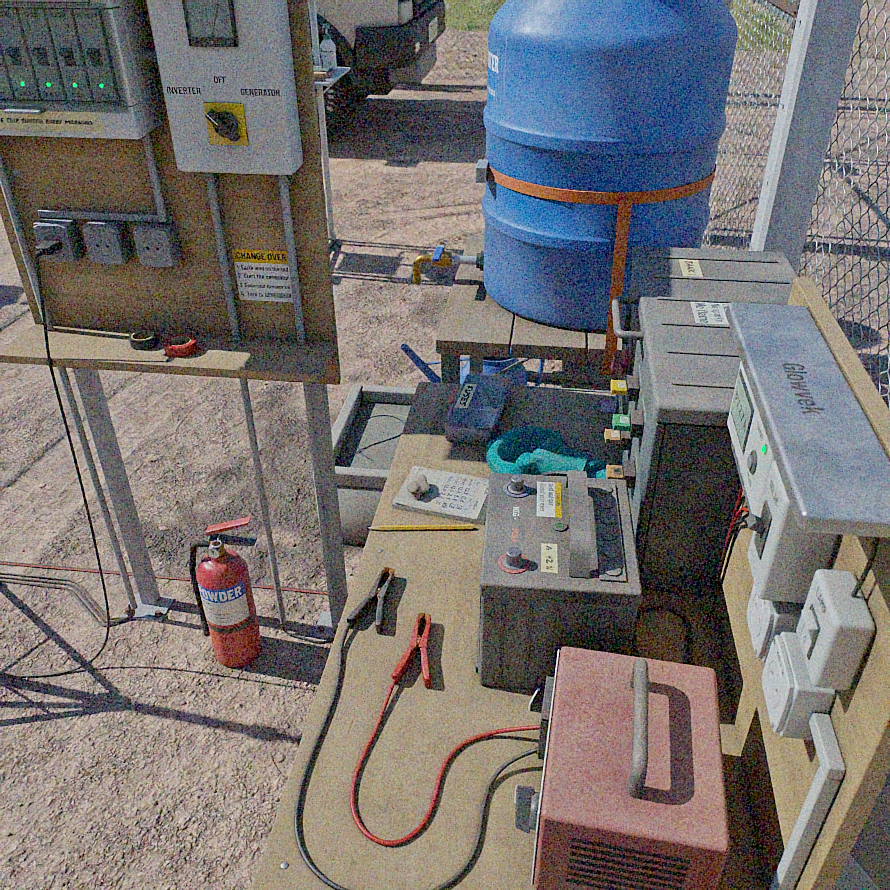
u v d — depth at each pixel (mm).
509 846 826
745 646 922
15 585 2168
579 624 917
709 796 724
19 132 1323
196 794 1665
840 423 610
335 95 5515
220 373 1499
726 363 1043
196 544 1785
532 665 961
